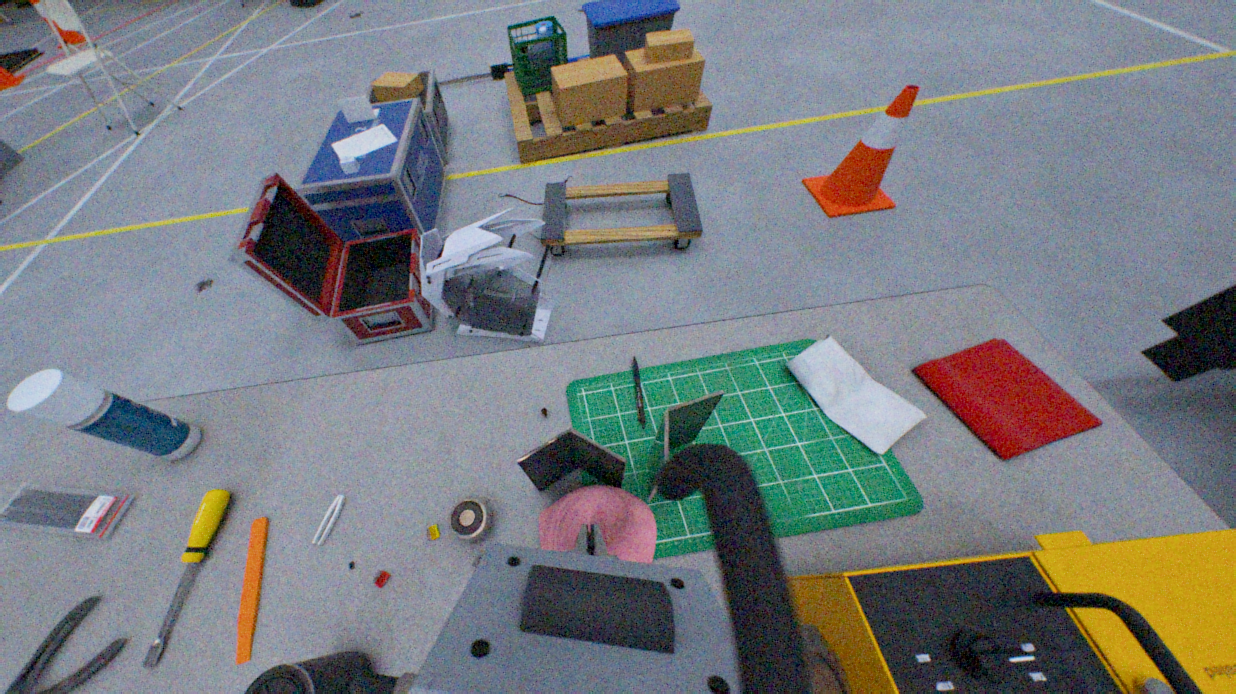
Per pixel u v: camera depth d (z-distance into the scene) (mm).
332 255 1703
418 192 1848
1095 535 450
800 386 585
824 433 544
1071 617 291
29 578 558
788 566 467
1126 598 291
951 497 487
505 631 126
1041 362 567
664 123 2242
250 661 474
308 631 484
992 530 464
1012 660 265
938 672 282
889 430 521
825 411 556
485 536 522
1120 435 504
